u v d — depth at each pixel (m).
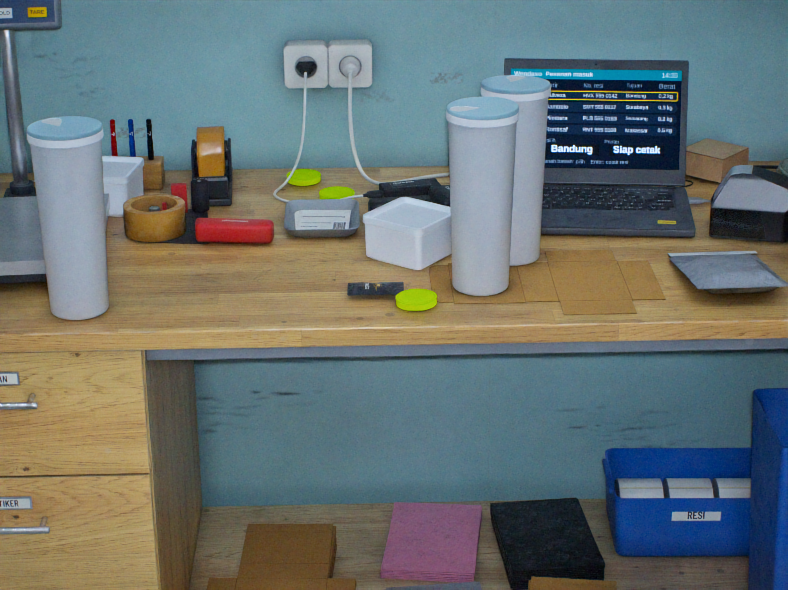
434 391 3.339
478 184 2.497
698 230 2.832
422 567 3.130
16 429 2.534
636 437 3.389
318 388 3.330
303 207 2.928
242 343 2.478
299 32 3.059
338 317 2.508
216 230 2.775
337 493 3.420
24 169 2.883
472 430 3.374
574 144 2.995
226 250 2.765
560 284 2.615
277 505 3.387
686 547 3.184
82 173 2.417
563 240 2.794
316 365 3.311
